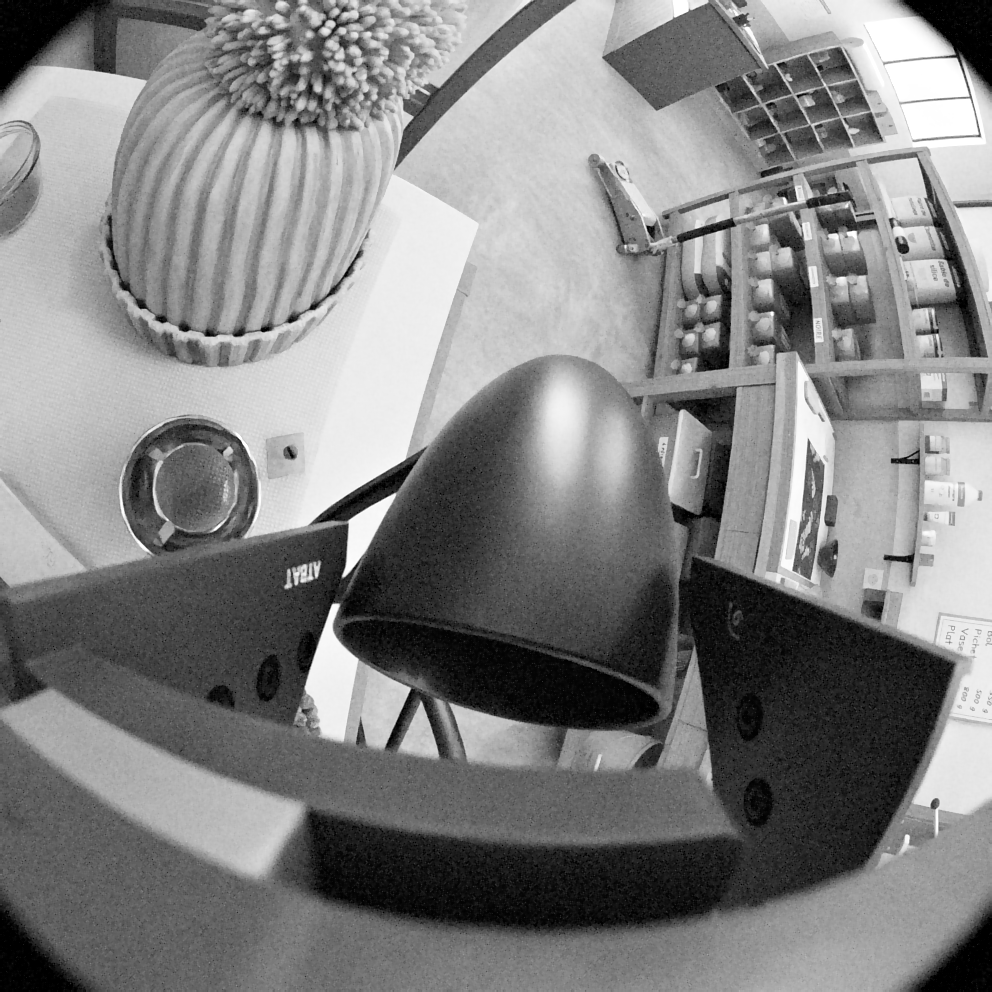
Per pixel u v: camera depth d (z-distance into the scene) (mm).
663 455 1580
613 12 1863
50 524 197
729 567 81
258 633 60
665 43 1509
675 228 1966
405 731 444
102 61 172
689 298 1974
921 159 832
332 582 90
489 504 84
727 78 1604
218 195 120
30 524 176
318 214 158
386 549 88
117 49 197
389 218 333
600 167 1690
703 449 1648
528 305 1524
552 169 1561
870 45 1223
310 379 311
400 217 339
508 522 81
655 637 79
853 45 1273
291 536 70
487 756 1544
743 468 1267
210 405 268
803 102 2170
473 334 1395
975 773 687
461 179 1310
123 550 234
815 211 1403
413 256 352
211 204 122
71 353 197
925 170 831
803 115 2413
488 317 1425
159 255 143
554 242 1585
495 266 1426
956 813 674
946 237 973
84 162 162
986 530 932
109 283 175
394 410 356
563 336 1635
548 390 111
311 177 134
